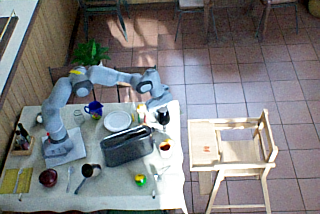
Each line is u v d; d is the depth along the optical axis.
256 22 4.801
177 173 2.513
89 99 4.090
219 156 2.645
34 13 3.416
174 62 4.395
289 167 3.352
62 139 2.579
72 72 2.326
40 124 2.888
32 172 2.598
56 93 2.307
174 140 2.697
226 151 2.832
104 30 4.908
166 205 2.488
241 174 2.696
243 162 2.569
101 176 2.538
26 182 2.545
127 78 2.506
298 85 4.013
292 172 3.315
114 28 4.923
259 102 3.893
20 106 3.082
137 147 2.521
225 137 3.622
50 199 2.466
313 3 4.656
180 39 4.673
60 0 4.293
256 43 4.523
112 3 4.386
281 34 4.606
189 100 3.976
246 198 3.181
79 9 5.096
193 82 4.152
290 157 3.422
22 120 2.928
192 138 2.718
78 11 5.049
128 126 2.790
